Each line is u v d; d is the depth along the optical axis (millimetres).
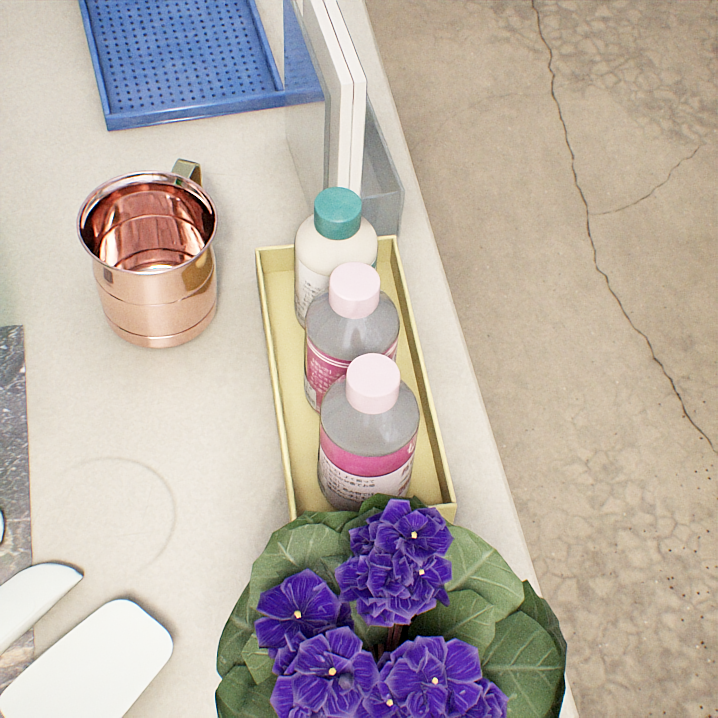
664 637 1636
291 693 524
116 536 750
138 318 798
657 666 1613
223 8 1035
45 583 717
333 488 741
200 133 954
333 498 751
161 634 698
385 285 871
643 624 1645
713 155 2165
